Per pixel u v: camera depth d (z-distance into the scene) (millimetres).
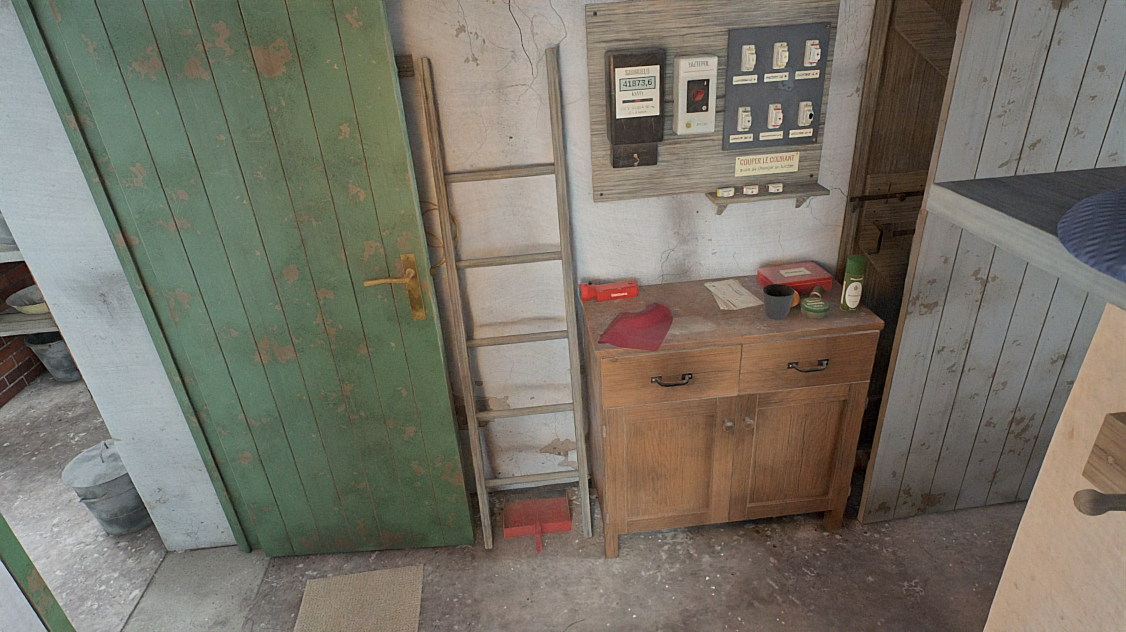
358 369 1892
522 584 2093
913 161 2042
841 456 2015
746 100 1853
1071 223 330
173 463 2154
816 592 1992
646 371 1804
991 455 2127
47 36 1512
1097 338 563
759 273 2057
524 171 1833
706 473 2006
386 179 1630
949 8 1838
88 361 1957
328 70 1507
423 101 1736
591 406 2149
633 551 2185
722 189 1934
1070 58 1540
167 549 2325
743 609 1957
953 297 1817
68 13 1443
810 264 2074
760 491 2056
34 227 1757
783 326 1824
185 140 1577
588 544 2226
